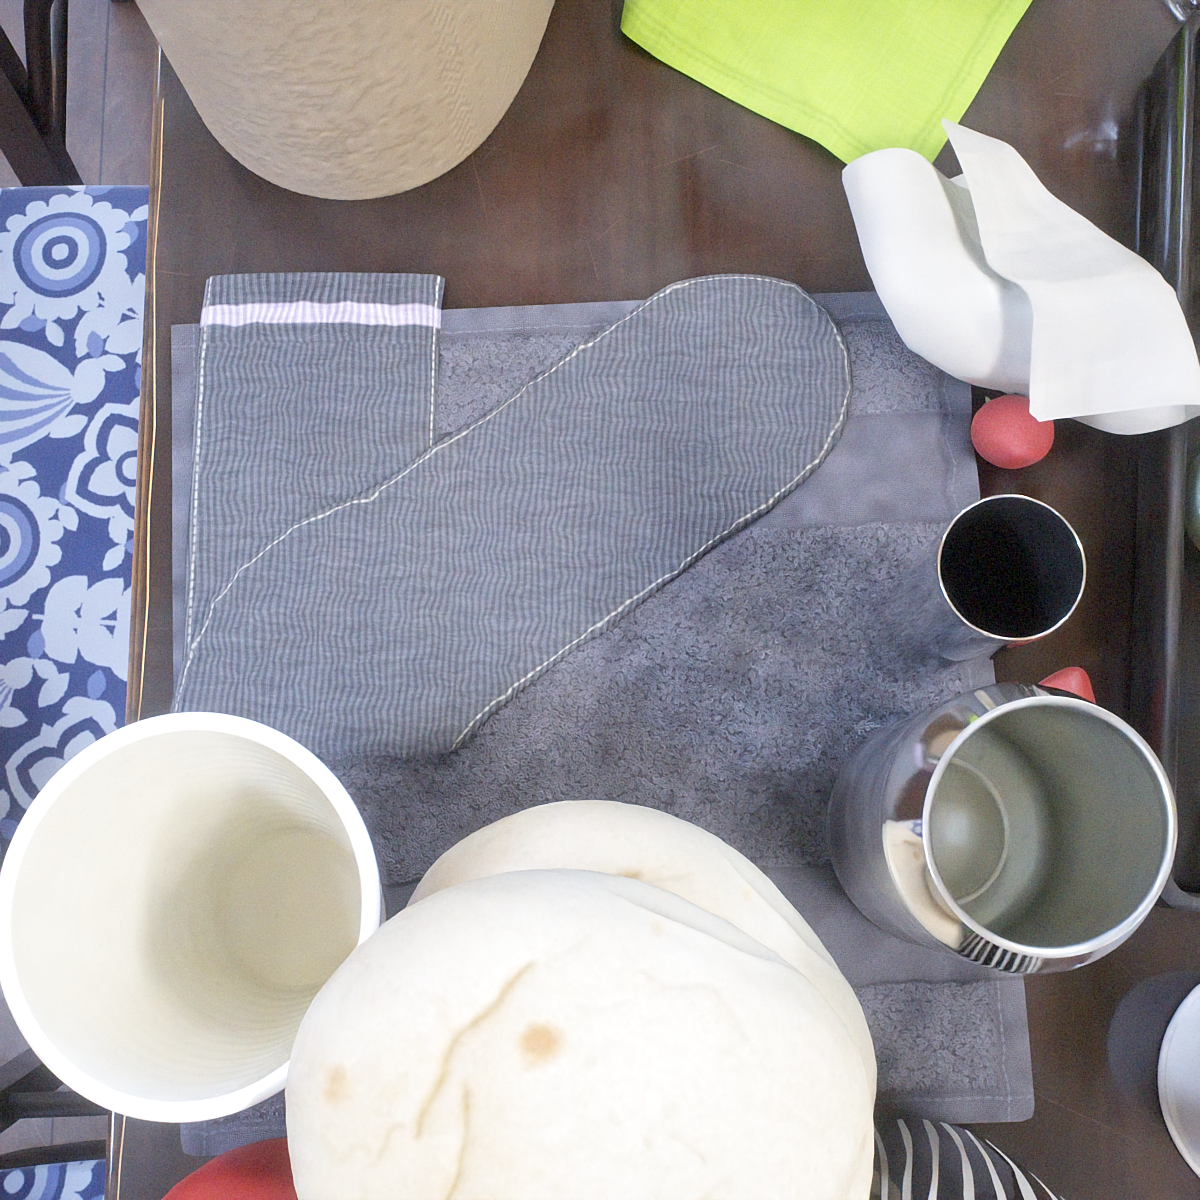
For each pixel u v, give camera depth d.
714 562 0.434
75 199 0.776
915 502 0.436
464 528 0.433
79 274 0.758
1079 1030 0.415
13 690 0.725
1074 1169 0.409
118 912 0.362
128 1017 0.347
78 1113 1.079
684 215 0.457
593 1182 0.279
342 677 0.424
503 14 0.417
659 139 0.461
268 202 0.459
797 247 0.455
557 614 0.429
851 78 0.460
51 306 0.755
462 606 0.429
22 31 1.507
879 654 0.417
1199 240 0.447
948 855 0.409
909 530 0.435
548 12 0.465
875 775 0.346
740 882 0.349
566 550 0.432
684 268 0.454
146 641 0.436
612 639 0.431
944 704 0.330
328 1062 0.286
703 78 0.463
